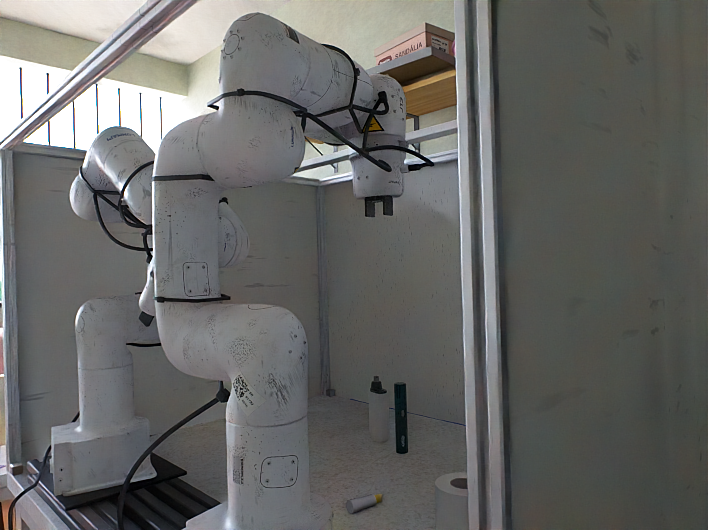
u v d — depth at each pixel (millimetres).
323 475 936
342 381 1512
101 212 827
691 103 446
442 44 1853
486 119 242
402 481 900
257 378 485
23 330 1030
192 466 998
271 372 487
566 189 278
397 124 689
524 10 252
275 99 497
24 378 1029
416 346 1307
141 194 722
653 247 364
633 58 351
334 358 1532
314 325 1531
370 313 1424
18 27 2797
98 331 812
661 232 380
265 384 486
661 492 364
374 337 1415
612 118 325
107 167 774
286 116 503
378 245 1398
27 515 932
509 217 239
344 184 1487
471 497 252
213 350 510
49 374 1060
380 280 1395
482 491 250
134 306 860
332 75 568
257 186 1408
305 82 541
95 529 679
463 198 252
